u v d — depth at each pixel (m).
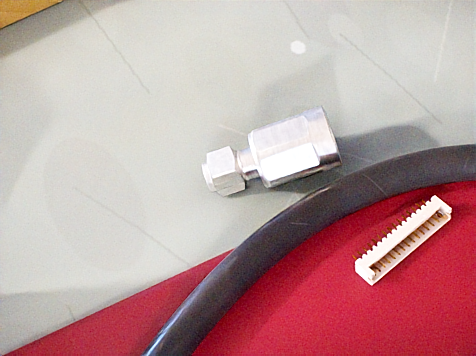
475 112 0.393
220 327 0.358
